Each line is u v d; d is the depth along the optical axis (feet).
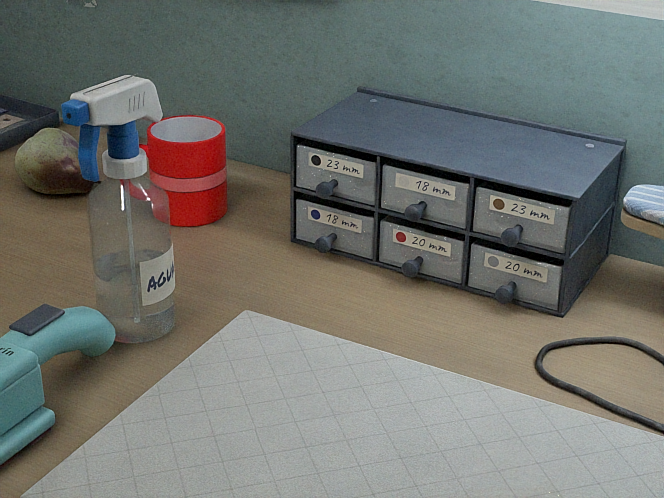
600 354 3.049
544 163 3.245
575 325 3.184
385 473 2.518
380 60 3.737
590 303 3.297
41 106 4.510
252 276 3.411
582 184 3.114
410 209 3.240
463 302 3.290
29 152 3.779
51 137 3.809
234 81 4.084
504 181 3.130
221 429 2.654
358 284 3.377
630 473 2.532
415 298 3.307
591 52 3.356
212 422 2.678
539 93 3.496
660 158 3.383
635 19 3.248
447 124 3.515
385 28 3.677
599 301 3.309
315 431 2.653
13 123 4.473
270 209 3.839
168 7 4.098
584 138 3.427
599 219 3.348
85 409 2.782
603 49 3.334
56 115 4.455
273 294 3.314
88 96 2.678
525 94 3.521
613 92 3.373
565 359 3.023
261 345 2.989
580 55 3.377
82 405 2.797
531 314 3.235
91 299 3.270
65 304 3.241
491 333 3.137
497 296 3.210
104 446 2.588
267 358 2.933
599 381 2.931
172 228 3.696
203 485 2.470
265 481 2.486
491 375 2.948
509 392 2.812
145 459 2.548
